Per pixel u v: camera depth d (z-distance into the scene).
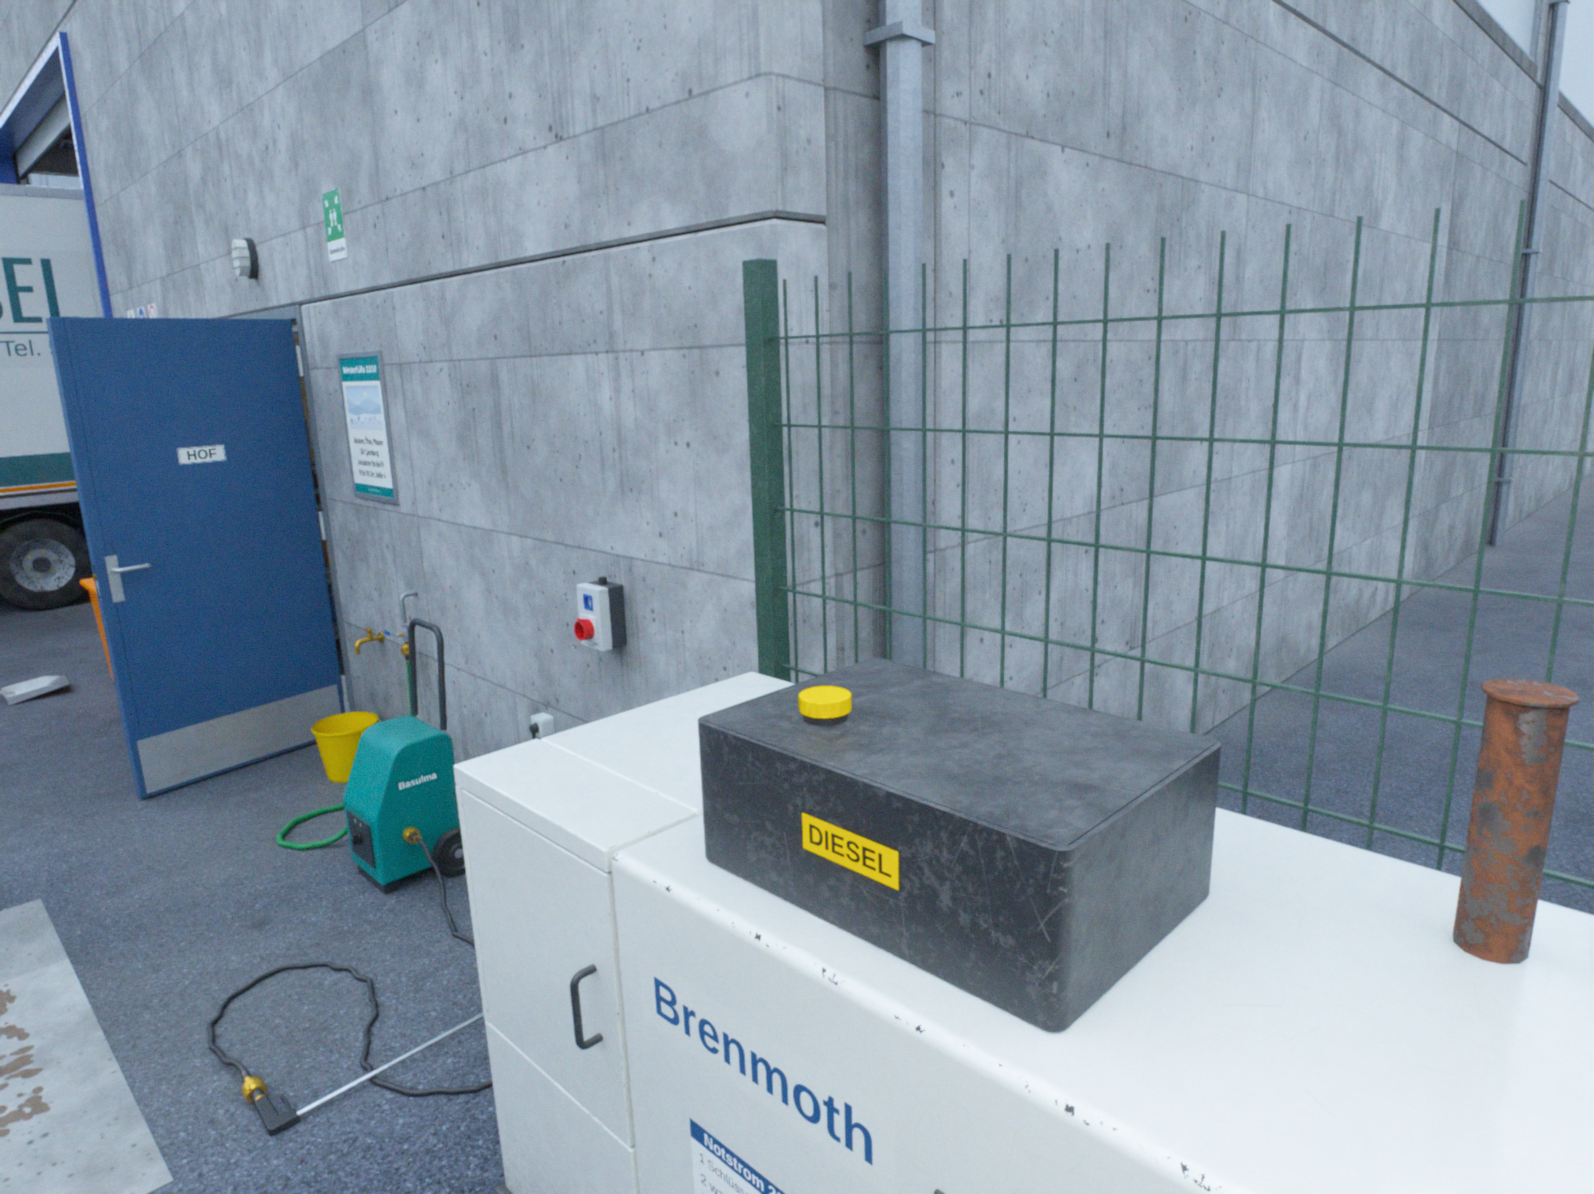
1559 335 10.416
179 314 6.047
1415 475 6.910
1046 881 1.023
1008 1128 1.015
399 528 4.255
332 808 4.208
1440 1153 0.879
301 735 4.930
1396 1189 0.843
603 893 1.527
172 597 4.375
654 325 2.768
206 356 4.376
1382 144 5.452
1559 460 11.573
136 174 6.195
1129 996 1.118
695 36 2.447
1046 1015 1.056
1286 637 5.424
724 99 2.416
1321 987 1.120
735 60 2.366
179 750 4.468
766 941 1.261
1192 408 4.163
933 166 2.759
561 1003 1.705
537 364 3.235
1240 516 4.706
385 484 4.256
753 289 2.282
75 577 8.277
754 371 2.330
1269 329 4.644
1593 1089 0.946
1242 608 4.892
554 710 3.576
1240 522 4.716
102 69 6.350
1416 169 5.966
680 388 2.738
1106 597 3.849
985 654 3.296
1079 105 3.237
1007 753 1.257
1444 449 1.393
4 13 8.284
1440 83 6.094
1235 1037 1.044
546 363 3.196
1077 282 3.378
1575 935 1.197
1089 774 1.186
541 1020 1.777
